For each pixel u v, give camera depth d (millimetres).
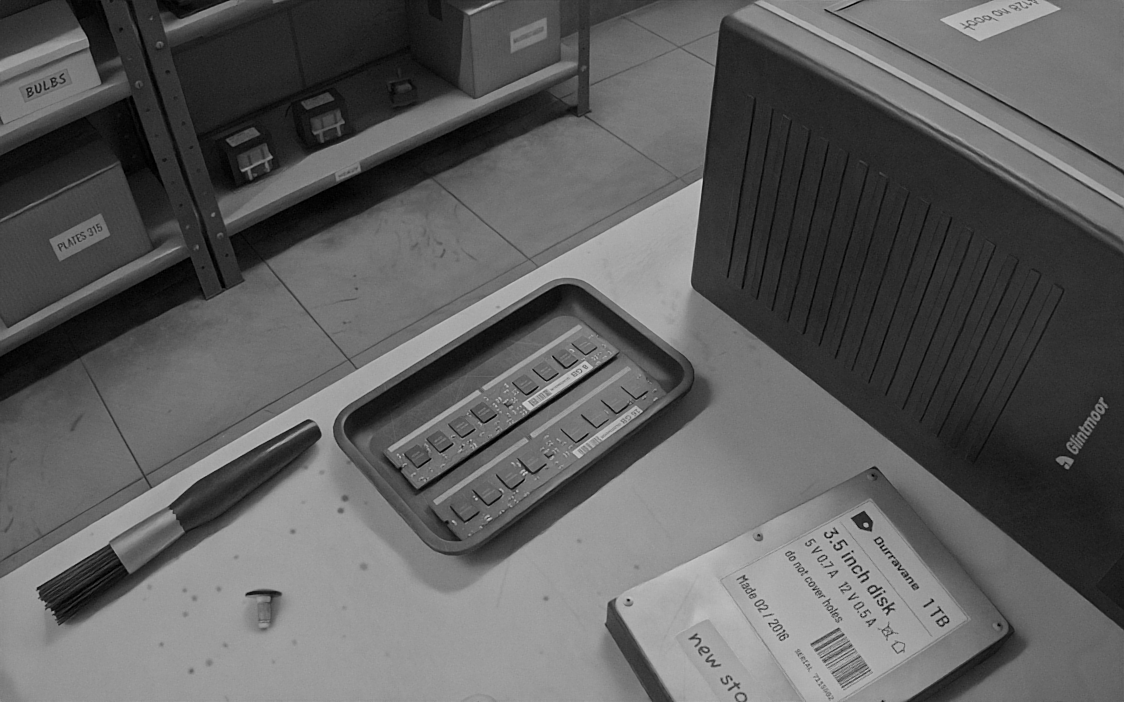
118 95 1355
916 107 359
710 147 461
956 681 377
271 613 403
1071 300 333
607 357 497
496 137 2052
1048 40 409
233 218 1656
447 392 486
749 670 358
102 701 371
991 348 378
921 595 378
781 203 441
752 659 362
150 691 375
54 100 1309
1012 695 371
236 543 427
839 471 454
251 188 1715
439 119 1858
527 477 446
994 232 348
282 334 1650
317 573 417
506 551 425
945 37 406
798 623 372
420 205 1892
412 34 1961
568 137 2049
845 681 354
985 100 369
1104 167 339
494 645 394
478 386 488
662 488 448
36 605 401
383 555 424
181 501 421
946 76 381
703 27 2400
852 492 415
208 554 423
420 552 425
